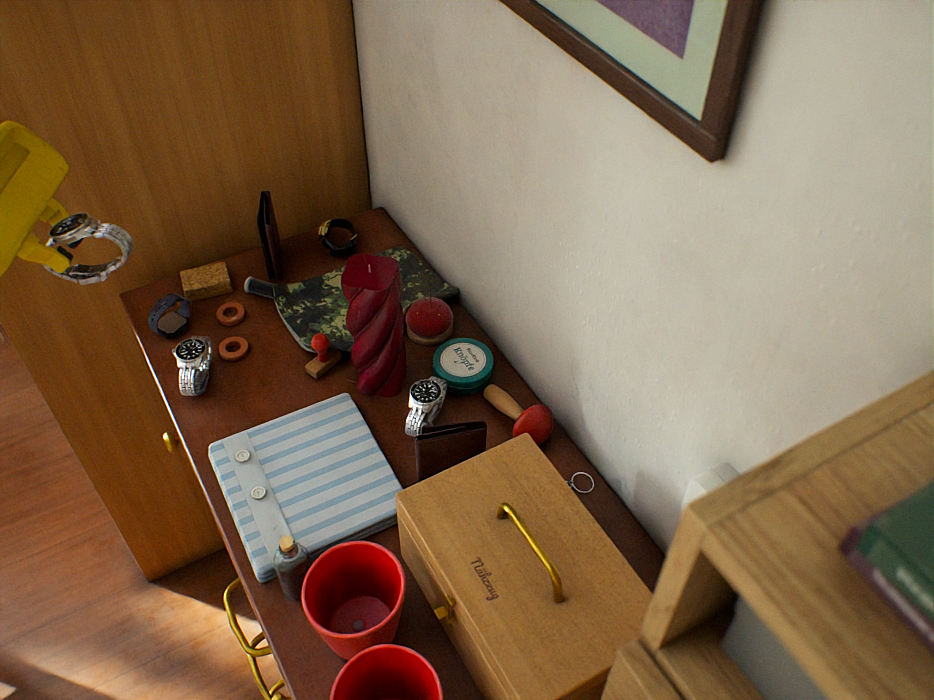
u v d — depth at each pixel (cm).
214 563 193.1
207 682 174.8
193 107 122.1
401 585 87.4
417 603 96.3
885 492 46.5
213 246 139.6
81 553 194.4
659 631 54.6
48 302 130.8
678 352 83.4
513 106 94.1
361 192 148.1
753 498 46.1
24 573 190.8
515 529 88.2
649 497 99.9
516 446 95.4
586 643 80.0
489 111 99.5
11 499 203.9
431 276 132.8
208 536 189.9
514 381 119.0
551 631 80.8
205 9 113.9
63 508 202.4
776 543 44.2
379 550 90.4
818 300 64.3
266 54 122.5
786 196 63.3
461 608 83.0
